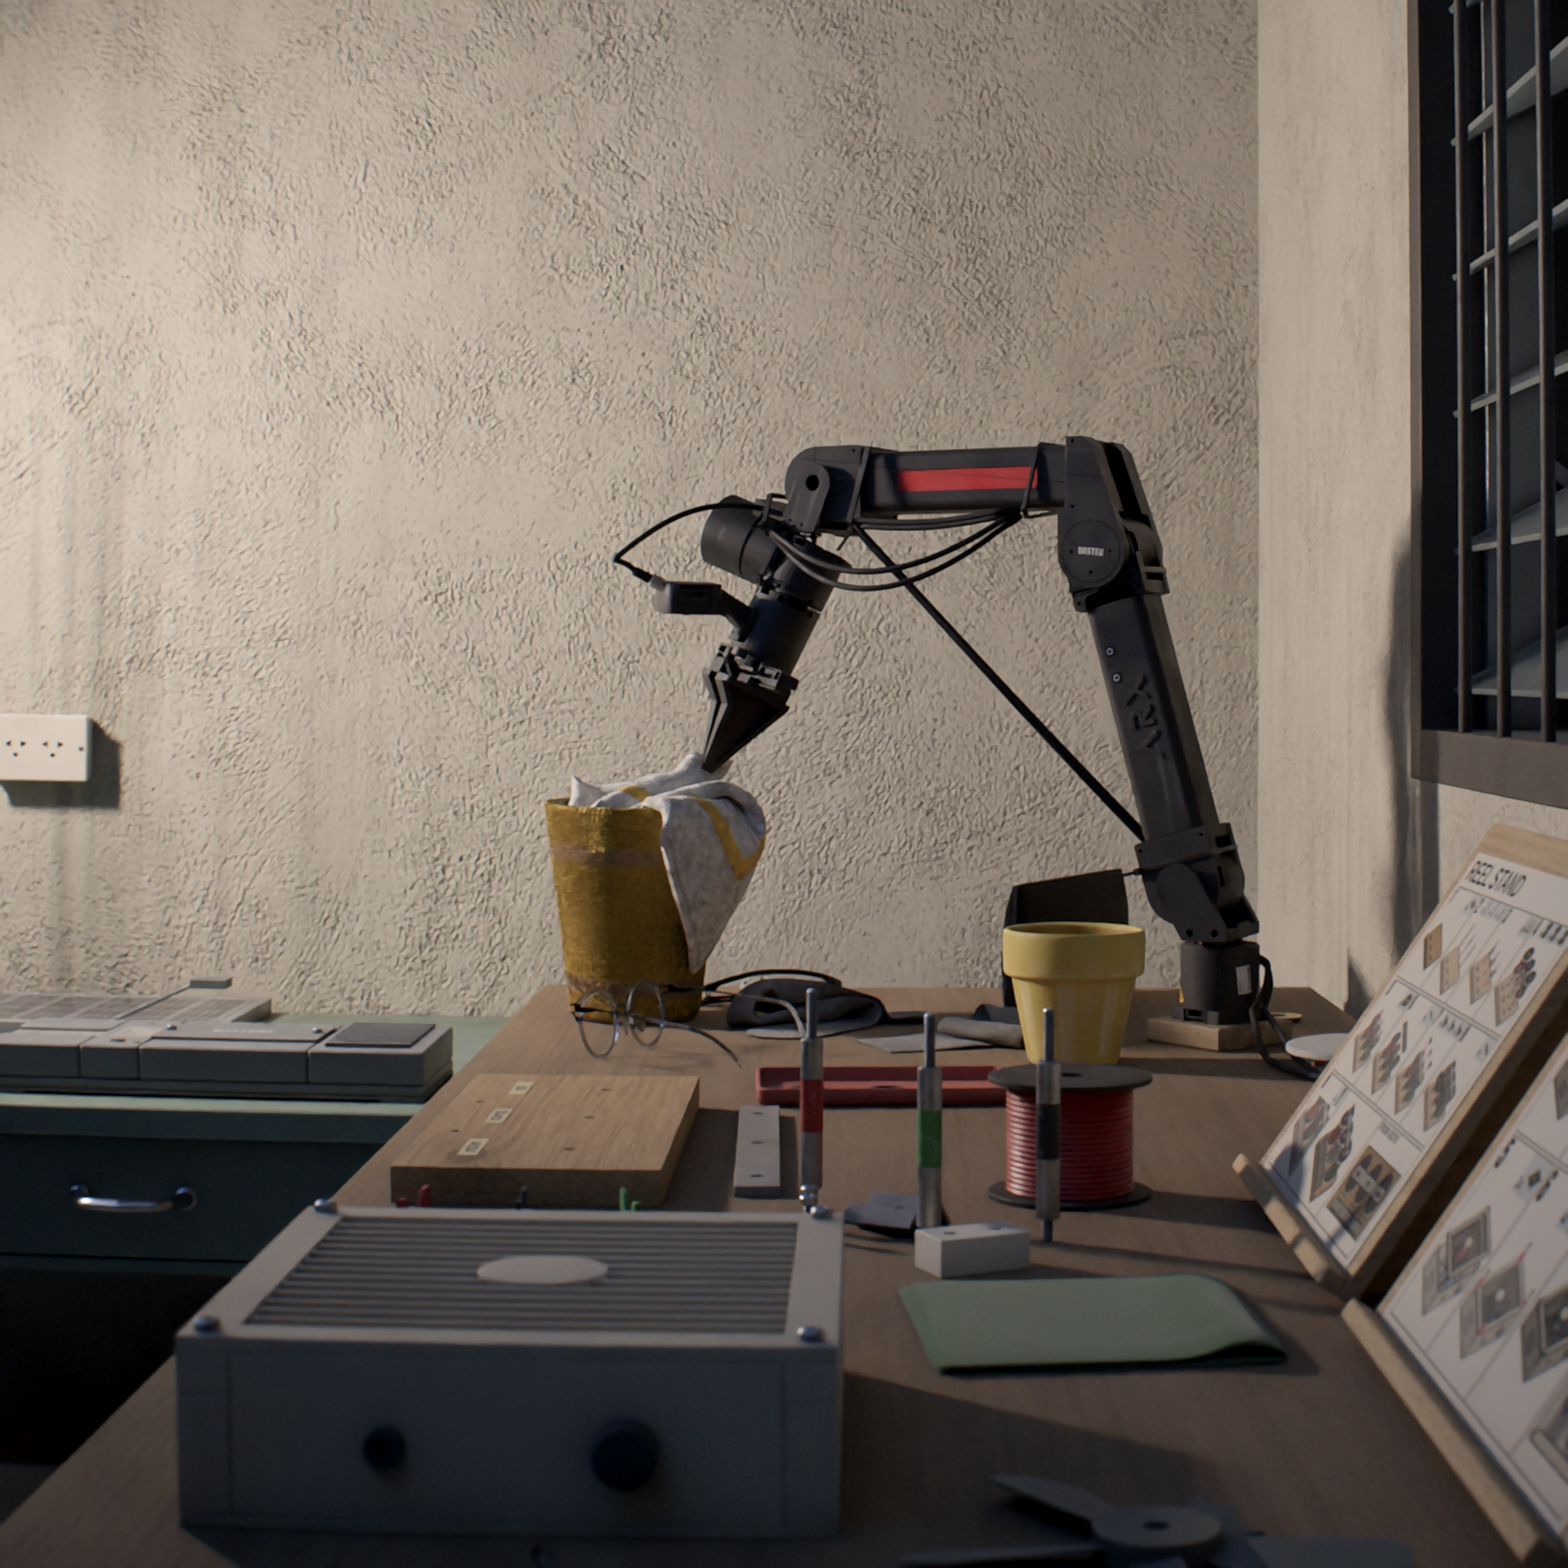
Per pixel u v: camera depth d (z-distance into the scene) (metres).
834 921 2.957
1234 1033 2.023
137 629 2.931
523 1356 0.864
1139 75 3.036
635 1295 0.948
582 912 2.134
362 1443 0.859
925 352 3.002
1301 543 2.713
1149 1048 2.034
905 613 2.983
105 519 2.937
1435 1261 1.103
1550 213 1.759
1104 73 3.034
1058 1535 0.873
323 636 2.943
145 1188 2.291
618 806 2.148
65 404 2.942
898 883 2.964
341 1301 0.917
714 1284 0.963
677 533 2.974
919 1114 1.318
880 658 2.978
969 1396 1.047
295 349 2.961
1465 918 1.421
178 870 2.917
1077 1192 1.427
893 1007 2.269
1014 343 3.009
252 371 2.957
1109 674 2.094
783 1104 1.748
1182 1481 0.934
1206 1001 2.043
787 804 2.962
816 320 2.997
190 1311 2.887
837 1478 0.868
